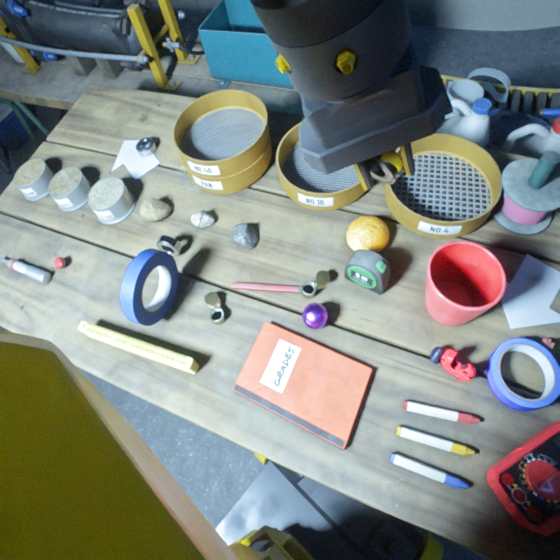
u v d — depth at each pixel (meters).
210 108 0.846
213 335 0.659
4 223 0.871
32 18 1.375
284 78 1.207
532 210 0.604
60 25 1.338
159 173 0.862
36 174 0.862
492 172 0.687
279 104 1.211
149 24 1.223
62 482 0.063
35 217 0.861
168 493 0.090
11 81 1.547
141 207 0.777
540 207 0.600
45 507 0.058
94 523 0.060
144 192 0.842
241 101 0.830
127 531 0.062
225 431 0.583
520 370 0.559
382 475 0.525
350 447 0.548
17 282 0.781
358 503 1.054
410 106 0.273
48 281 0.763
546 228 0.657
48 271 0.781
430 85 0.283
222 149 0.792
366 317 0.633
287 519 1.080
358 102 0.267
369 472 0.529
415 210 0.715
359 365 0.586
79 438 0.072
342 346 0.616
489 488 0.497
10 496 0.057
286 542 0.830
